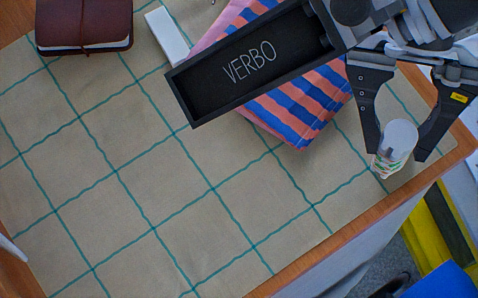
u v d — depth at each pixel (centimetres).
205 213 74.5
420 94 78.5
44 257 73.1
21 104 78.0
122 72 79.0
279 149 76.5
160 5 81.4
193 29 80.6
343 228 74.2
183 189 75.2
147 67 79.2
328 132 77.1
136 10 81.3
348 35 27.3
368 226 75.1
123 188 75.2
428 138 70.1
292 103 77.1
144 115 77.6
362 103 69.3
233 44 31.8
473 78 67.6
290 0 27.8
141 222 74.2
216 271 72.8
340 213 74.5
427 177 75.7
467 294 118.4
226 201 74.9
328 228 74.1
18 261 73.0
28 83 78.7
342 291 143.8
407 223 152.8
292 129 76.1
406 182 75.6
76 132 77.0
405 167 76.0
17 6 81.6
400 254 164.7
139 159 76.2
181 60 78.3
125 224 74.1
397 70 79.2
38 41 77.8
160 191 75.2
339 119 77.5
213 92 33.2
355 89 68.8
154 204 74.8
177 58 78.2
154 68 79.2
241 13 80.2
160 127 77.2
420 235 150.6
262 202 74.9
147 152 76.4
